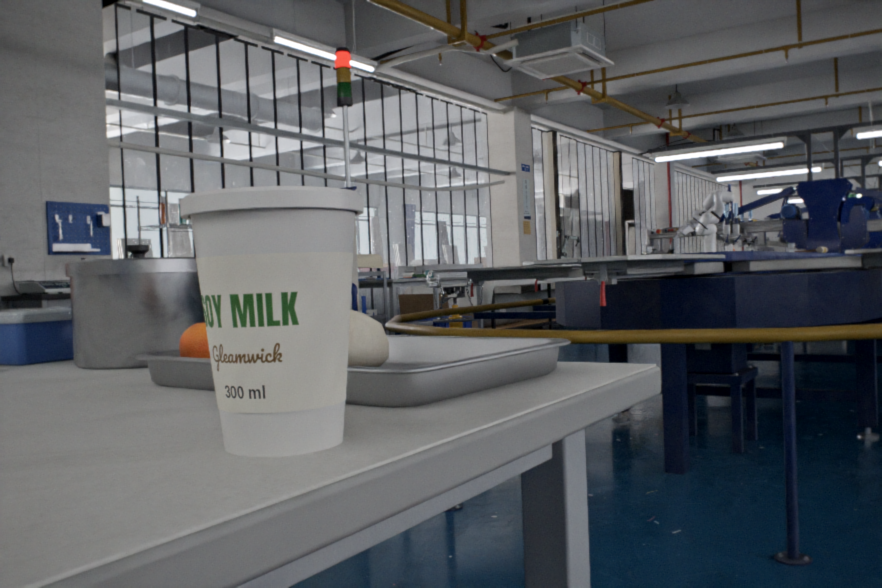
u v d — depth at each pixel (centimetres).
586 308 327.0
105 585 21.8
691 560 215.6
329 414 35.7
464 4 821.2
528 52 863.1
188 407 49.8
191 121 741.2
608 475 309.9
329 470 31.6
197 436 39.9
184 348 59.7
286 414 34.4
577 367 62.3
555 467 59.2
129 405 51.6
